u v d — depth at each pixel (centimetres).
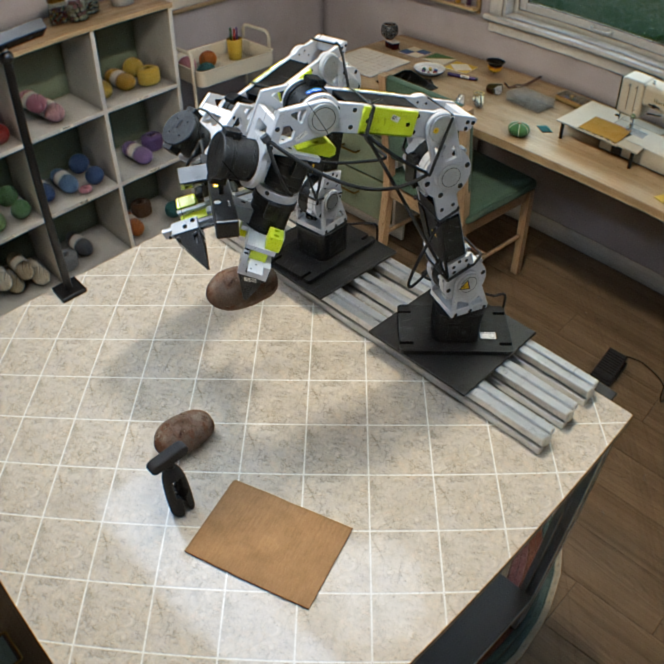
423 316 127.3
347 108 82.9
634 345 262.4
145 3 247.9
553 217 314.0
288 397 119.7
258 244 88.3
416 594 91.7
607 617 177.4
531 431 108.5
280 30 338.8
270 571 93.9
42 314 136.6
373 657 84.7
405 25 318.3
